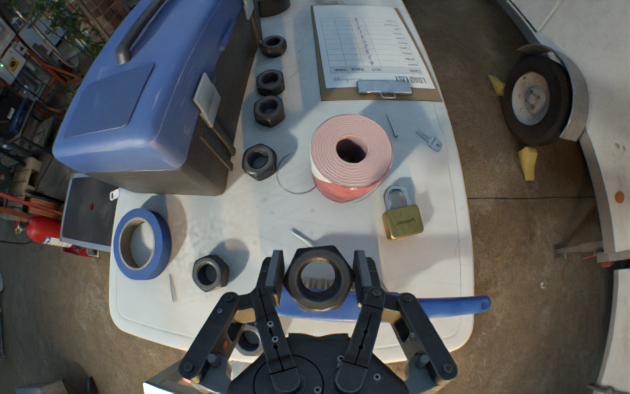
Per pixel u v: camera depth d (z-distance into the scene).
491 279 0.954
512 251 0.988
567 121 0.735
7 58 0.589
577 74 0.604
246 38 0.334
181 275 0.294
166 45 0.187
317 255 0.155
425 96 0.369
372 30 0.422
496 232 1.021
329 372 0.086
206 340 0.096
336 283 0.158
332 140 0.270
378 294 0.124
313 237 0.309
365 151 0.281
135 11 0.227
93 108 0.166
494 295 0.929
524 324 0.864
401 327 0.123
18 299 0.850
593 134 0.628
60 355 0.775
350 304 0.227
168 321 0.274
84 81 0.186
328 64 0.389
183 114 0.194
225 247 0.306
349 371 0.079
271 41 0.395
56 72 1.360
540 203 1.057
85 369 0.777
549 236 0.997
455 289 0.283
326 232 0.310
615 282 0.452
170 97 0.172
